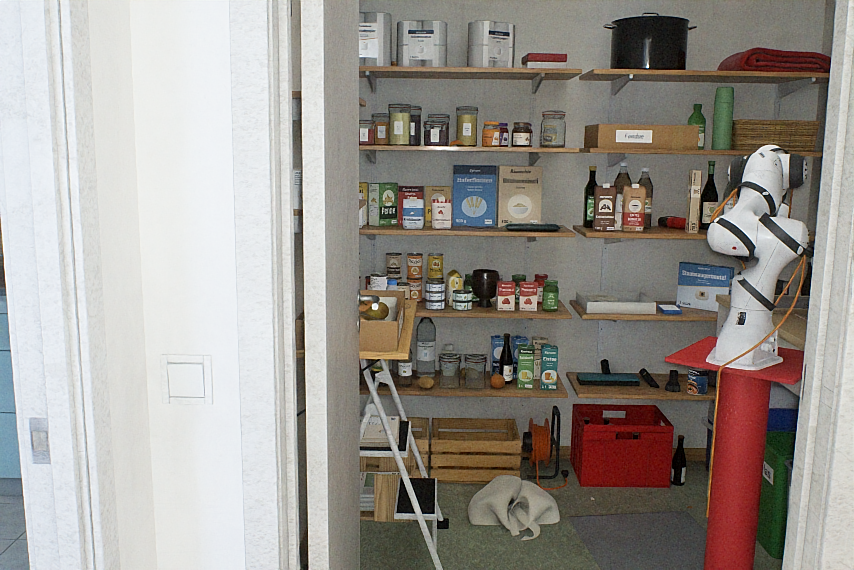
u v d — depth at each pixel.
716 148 3.330
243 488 1.354
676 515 3.277
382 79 3.599
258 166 1.260
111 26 1.168
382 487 3.175
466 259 3.732
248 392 1.324
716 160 3.629
